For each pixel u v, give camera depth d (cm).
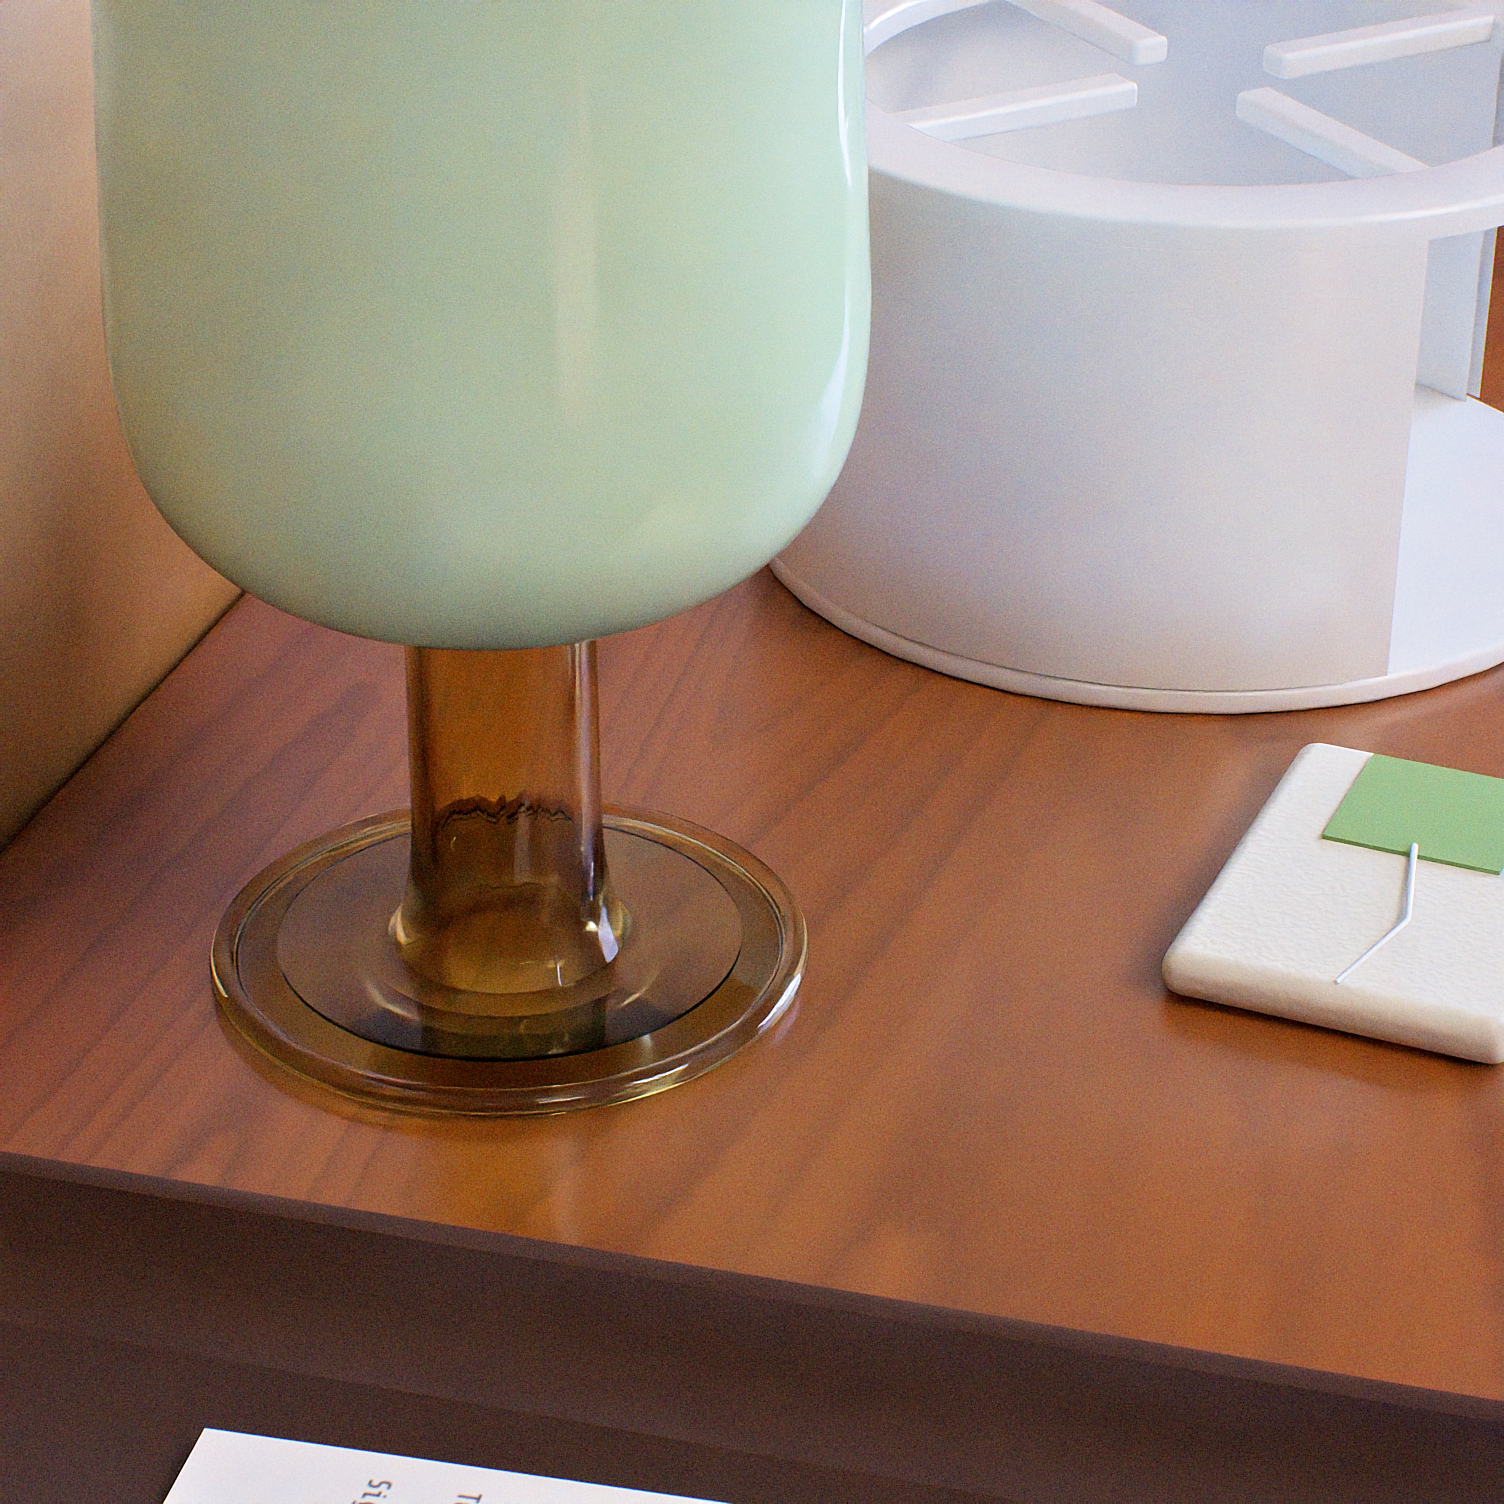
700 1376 37.7
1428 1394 36.0
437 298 37.5
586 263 37.5
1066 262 48.7
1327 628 50.9
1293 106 51.8
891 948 46.1
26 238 47.2
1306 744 50.7
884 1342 37.2
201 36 37.2
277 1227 38.7
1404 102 58.6
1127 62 54.6
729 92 37.6
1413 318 49.0
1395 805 47.8
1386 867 46.6
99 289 49.4
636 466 38.7
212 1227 38.9
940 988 45.3
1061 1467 36.8
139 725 51.1
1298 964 44.6
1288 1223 41.2
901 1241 40.9
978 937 46.3
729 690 52.0
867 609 52.9
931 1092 43.4
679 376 38.5
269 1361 38.5
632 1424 37.6
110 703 51.5
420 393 37.9
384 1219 38.4
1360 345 49.0
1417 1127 42.8
